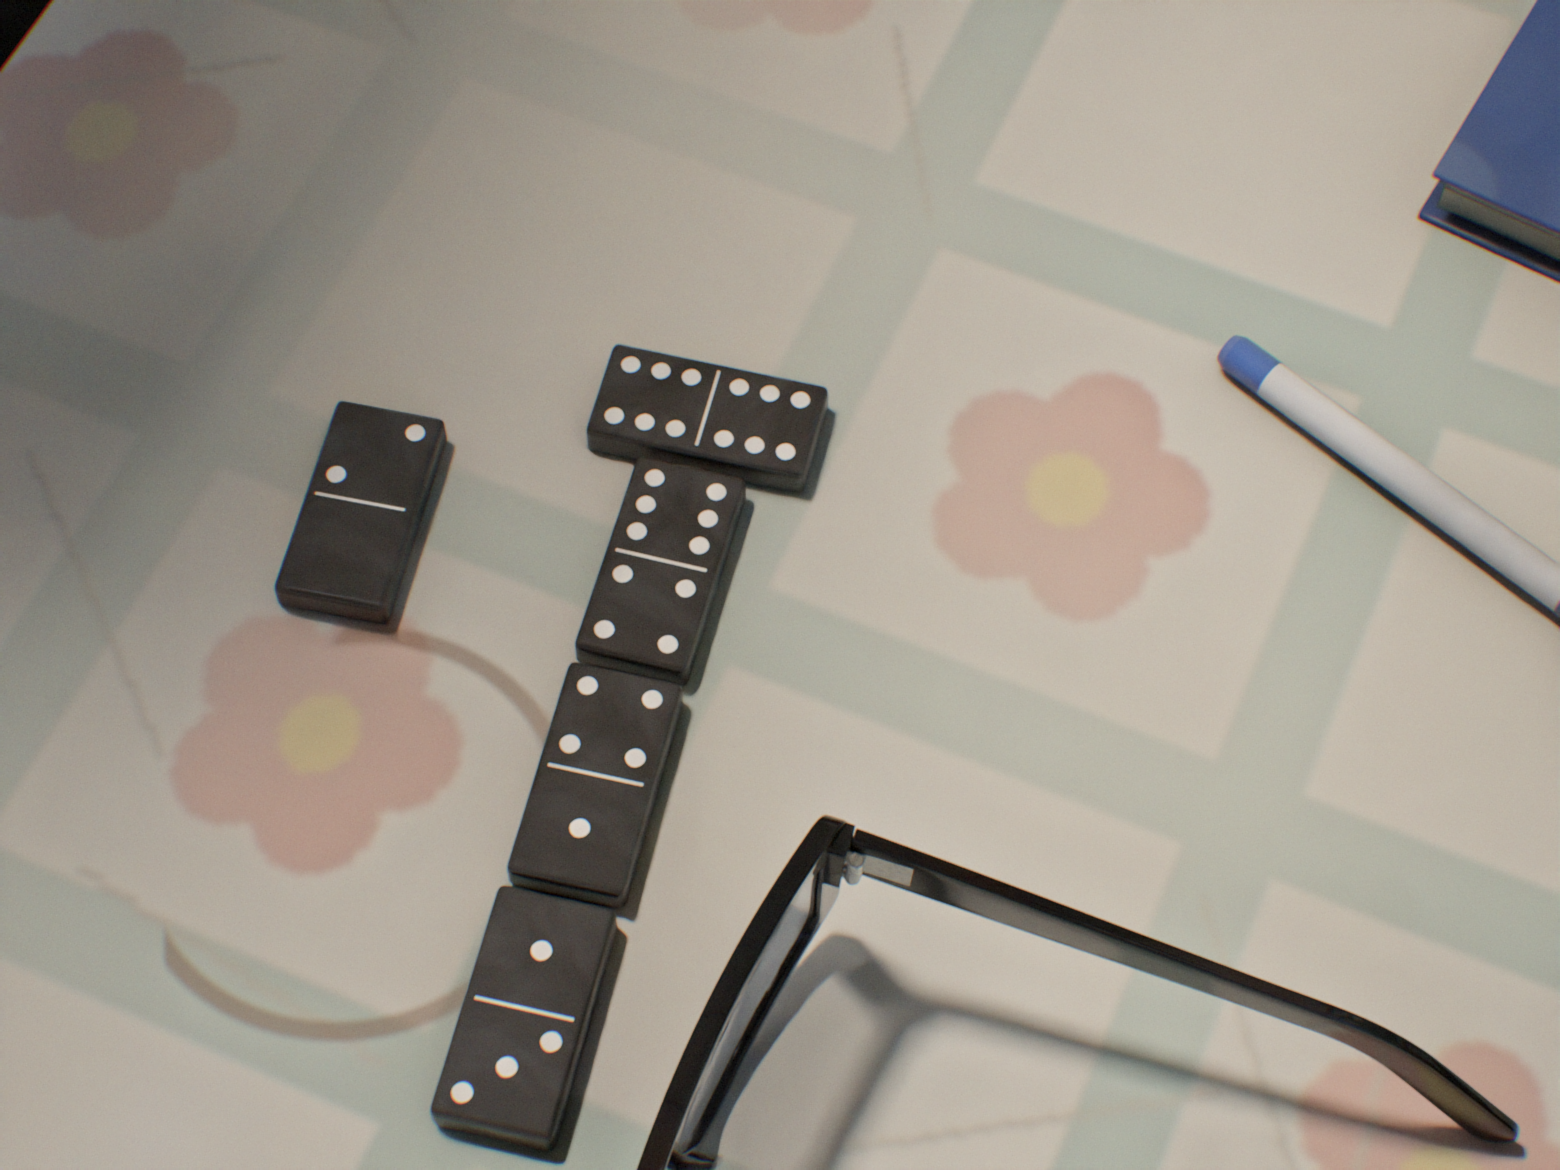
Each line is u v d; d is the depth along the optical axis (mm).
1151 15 657
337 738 564
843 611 578
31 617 577
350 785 558
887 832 554
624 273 620
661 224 626
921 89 646
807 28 655
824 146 638
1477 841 554
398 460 586
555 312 615
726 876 549
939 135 639
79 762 561
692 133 639
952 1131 524
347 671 571
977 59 650
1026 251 623
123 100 643
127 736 564
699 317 614
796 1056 531
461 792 558
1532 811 557
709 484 583
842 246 624
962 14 657
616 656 564
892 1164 521
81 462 595
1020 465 596
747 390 595
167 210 628
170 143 637
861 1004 537
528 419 601
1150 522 589
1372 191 632
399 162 634
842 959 541
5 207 628
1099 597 580
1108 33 654
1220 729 566
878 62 650
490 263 621
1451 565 585
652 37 653
